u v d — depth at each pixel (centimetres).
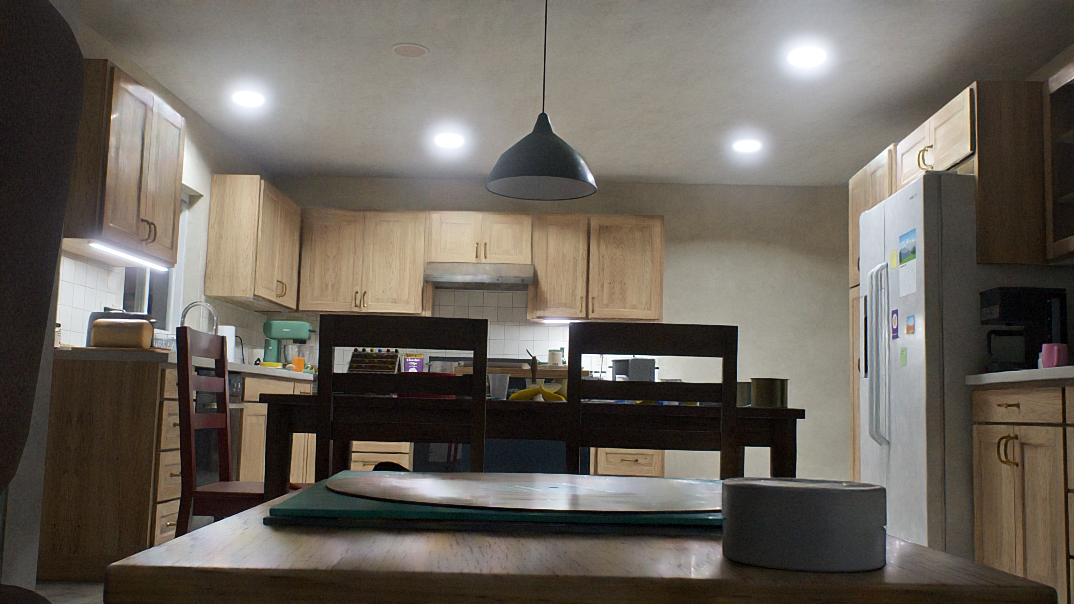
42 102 65.0
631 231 708.0
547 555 43.6
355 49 483.5
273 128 626.7
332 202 751.4
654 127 600.4
